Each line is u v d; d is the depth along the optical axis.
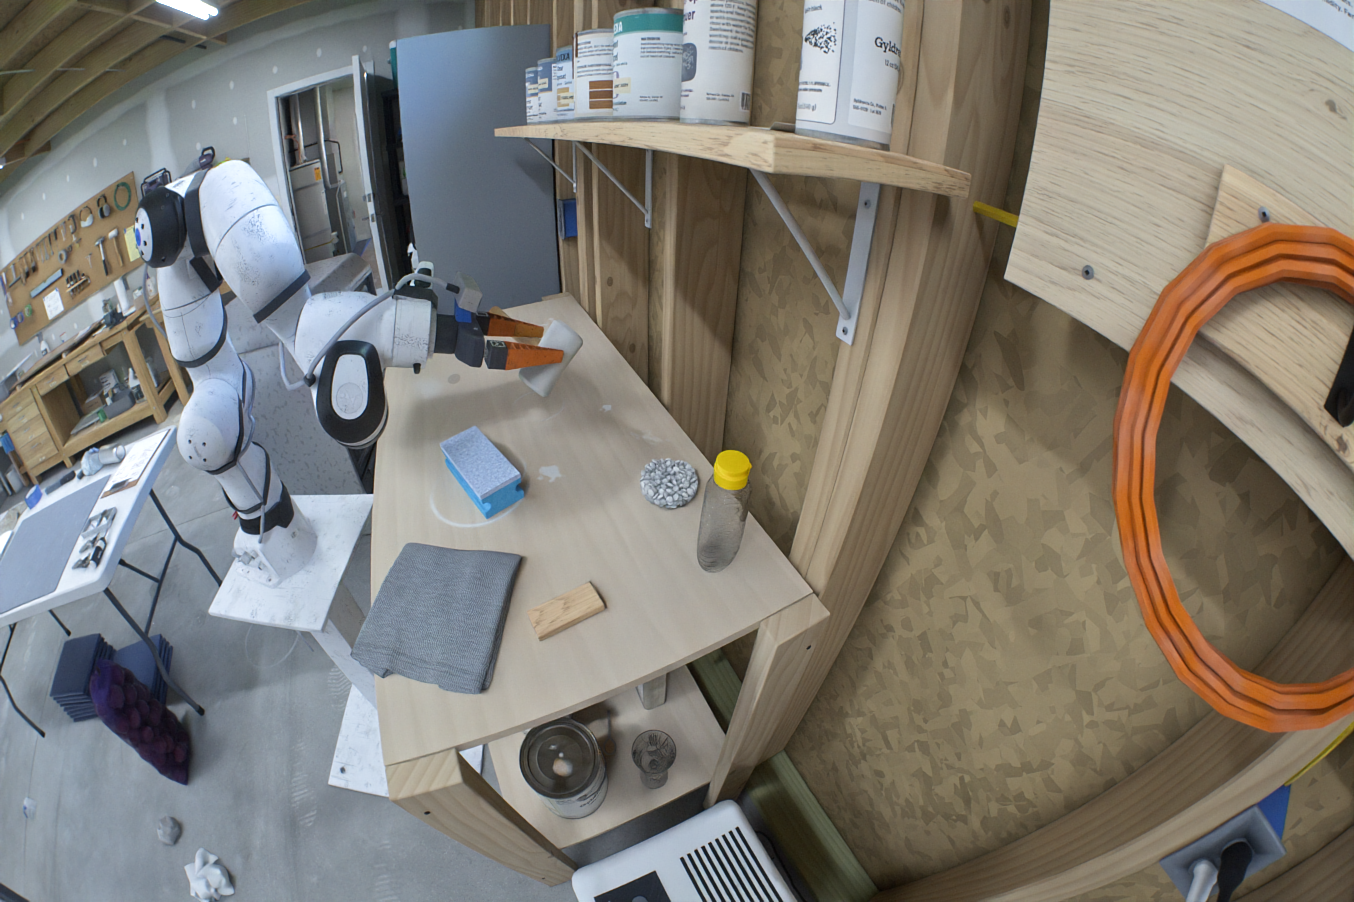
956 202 0.324
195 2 0.866
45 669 0.640
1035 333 0.370
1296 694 0.063
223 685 1.080
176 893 0.450
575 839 0.819
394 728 0.403
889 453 0.474
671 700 1.104
